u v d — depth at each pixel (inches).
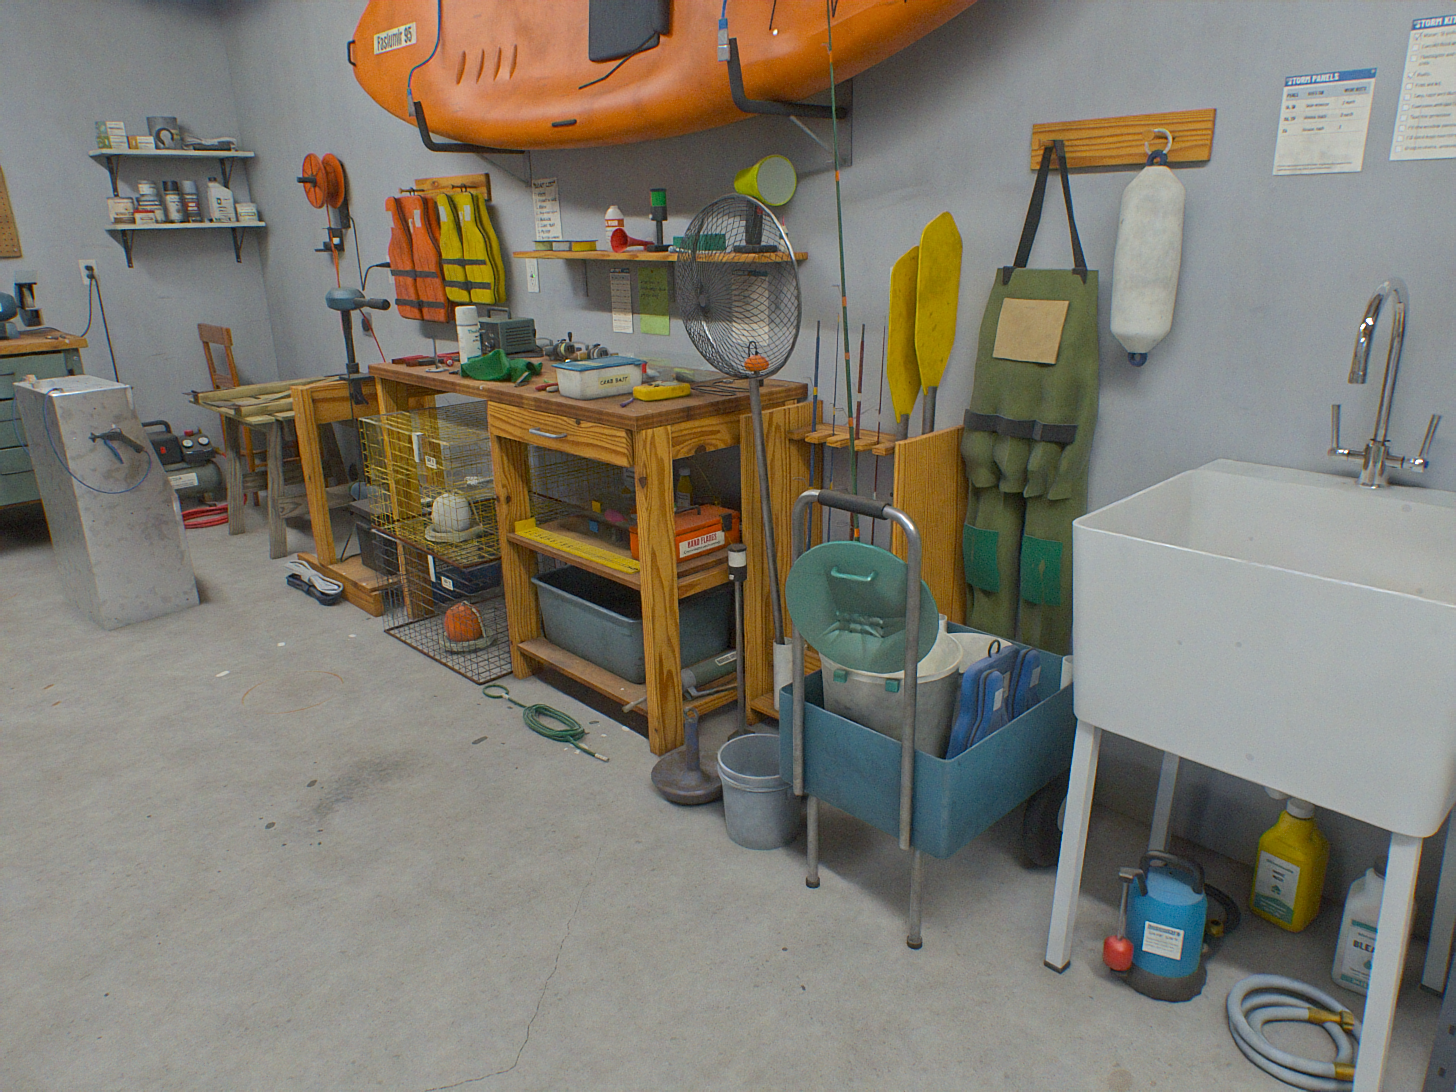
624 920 79.08
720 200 86.18
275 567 163.06
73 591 146.01
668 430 94.60
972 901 80.25
